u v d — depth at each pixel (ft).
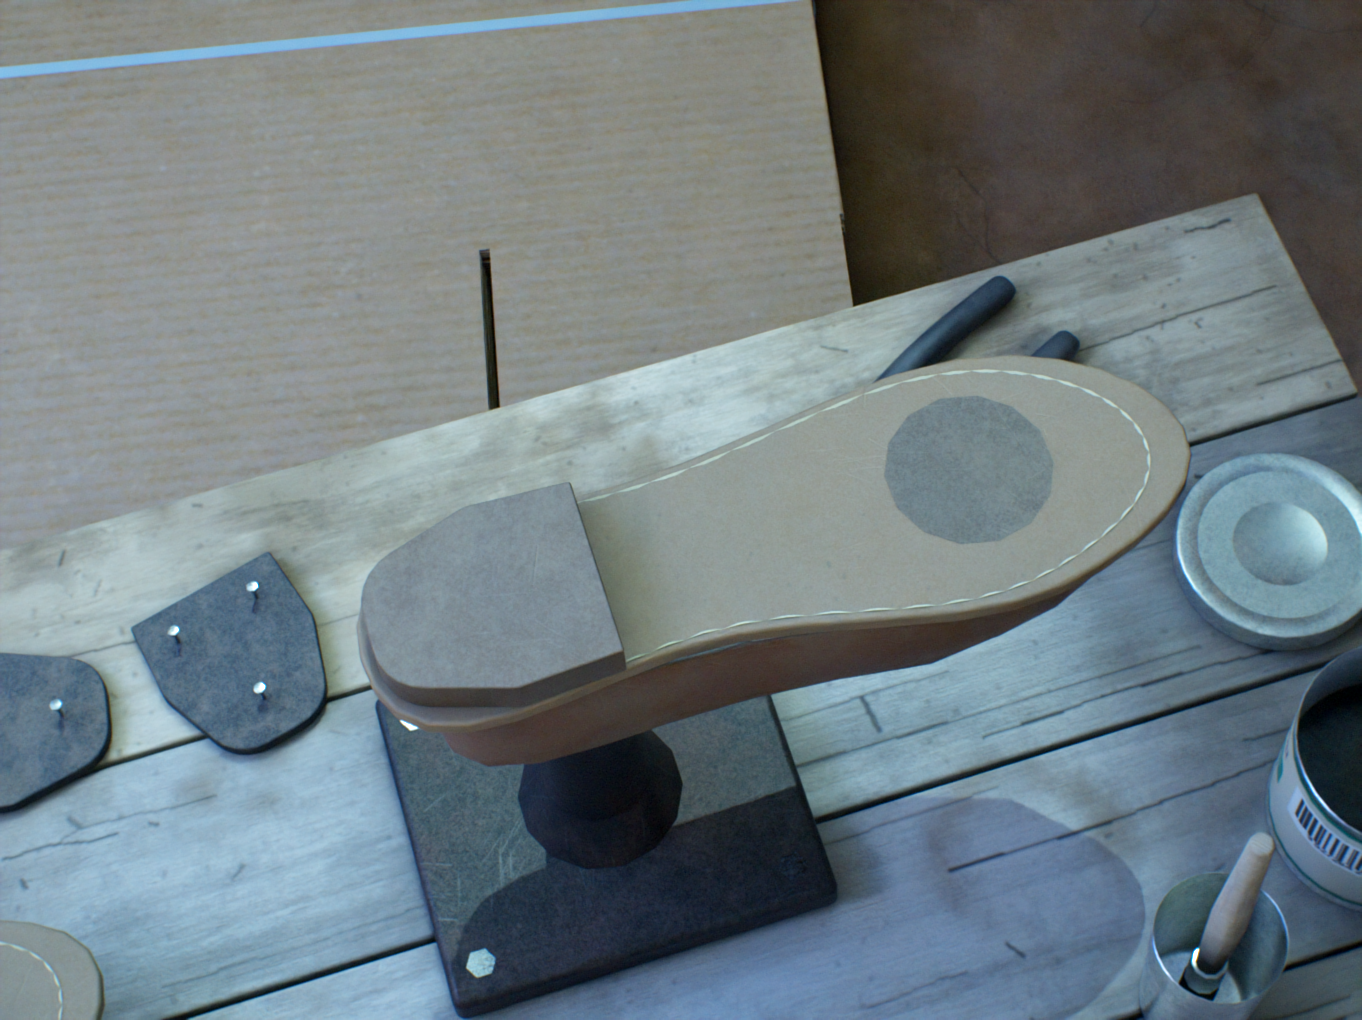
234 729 3.350
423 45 6.089
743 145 5.909
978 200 6.225
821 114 5.946
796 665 2.810
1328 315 6.022
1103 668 3.373
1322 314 6.024
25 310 5.751
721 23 6.091
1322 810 3.037
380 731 3.367
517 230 5.813
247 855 3.286
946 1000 3.157
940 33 6.489
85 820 3.319
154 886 3.270
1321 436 3.537
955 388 2.864
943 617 2.731
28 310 5.750
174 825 3.311
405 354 5.653
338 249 5.804
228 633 3.421
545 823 3.193
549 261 5.766
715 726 3.287
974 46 6.464
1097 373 2.867
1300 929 3.186
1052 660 3.382
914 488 2.801
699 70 6.023
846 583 2.746
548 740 2.816
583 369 5.616
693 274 5.734
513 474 3.555
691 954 3.199
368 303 5.726
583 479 3.547
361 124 5.979
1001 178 6.255
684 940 3.156
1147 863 3.237
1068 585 2.745
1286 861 3.220
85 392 5.633
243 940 3.229
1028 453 2.818
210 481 5.509
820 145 5.901
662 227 5.802
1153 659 3.377
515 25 6.108
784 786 3.242
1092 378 2.864
